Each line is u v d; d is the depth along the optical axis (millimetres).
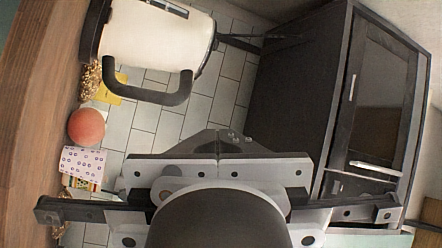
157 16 461
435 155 1444
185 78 523
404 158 728
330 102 620
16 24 225
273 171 132
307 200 129
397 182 730
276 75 866
